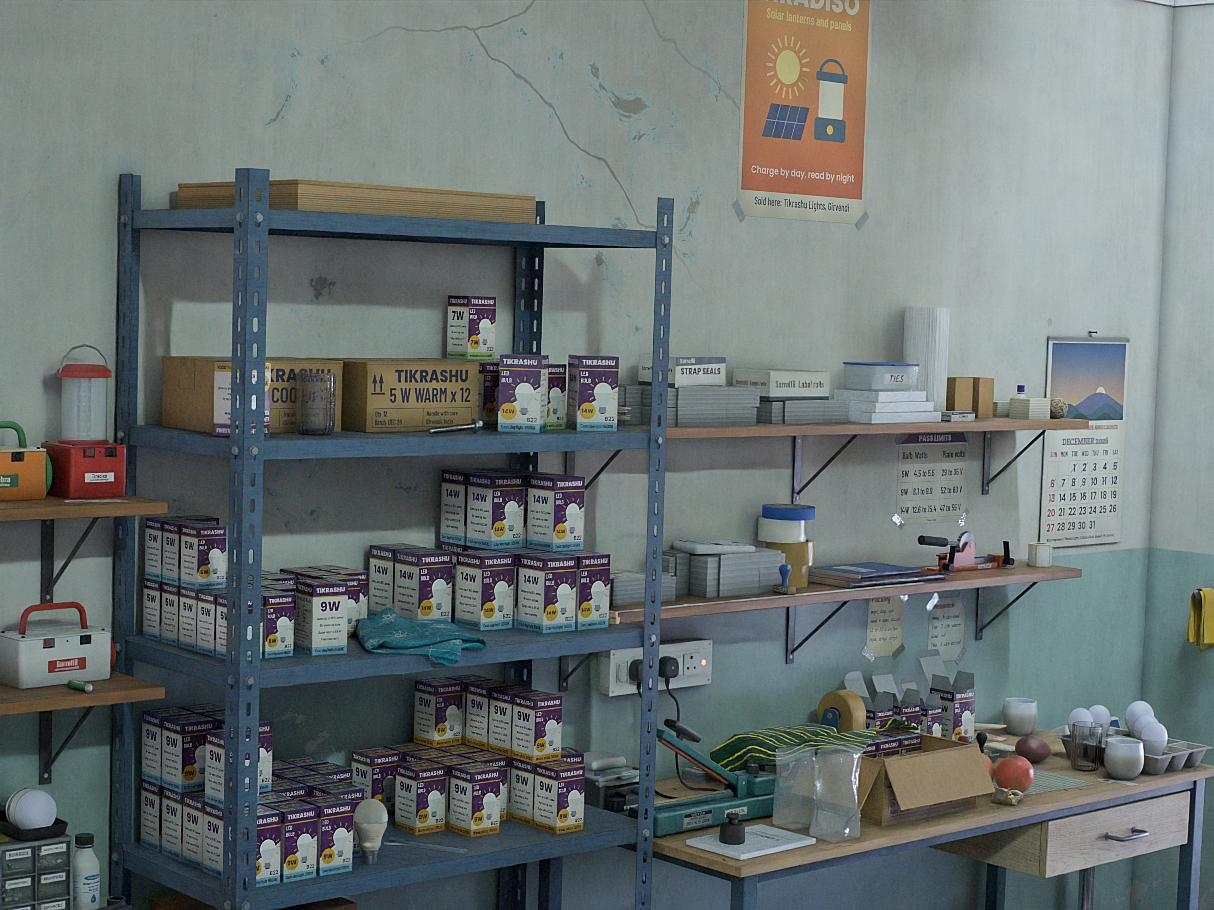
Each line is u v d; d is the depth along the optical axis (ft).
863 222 16.040
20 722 11.902
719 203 15.072
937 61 16.453
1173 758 15.760
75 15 11.807
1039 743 15.925
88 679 11.701
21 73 11.627
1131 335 18.318
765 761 14.367
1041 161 17.359
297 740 13.106
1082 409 17.909
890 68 16.115
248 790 11.315
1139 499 18.565
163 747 12.091
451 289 13.615
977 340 16.997
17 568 11.825
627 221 14.530
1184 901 16.028
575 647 12.731
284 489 12.916
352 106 13.031
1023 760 14.858
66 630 11.733
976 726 16.834
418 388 12.319
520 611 12.984
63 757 12.089
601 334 14.453
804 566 15.290
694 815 13.561
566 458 14.315
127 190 11.967
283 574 12.534
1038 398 16.685
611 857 14.858
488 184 13.745
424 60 13.351
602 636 12.863
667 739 13.495
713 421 14.393
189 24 12.269
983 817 14.229
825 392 15.180
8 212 11.638
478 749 13.371
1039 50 17.243
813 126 15.622
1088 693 18.291
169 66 12.207
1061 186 17.550
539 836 12.826
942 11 16.450
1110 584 18.381
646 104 14.565
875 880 16.676
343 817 11.866
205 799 11.781
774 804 14.029
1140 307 18.373
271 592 11.775
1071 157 17.609
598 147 14.317
